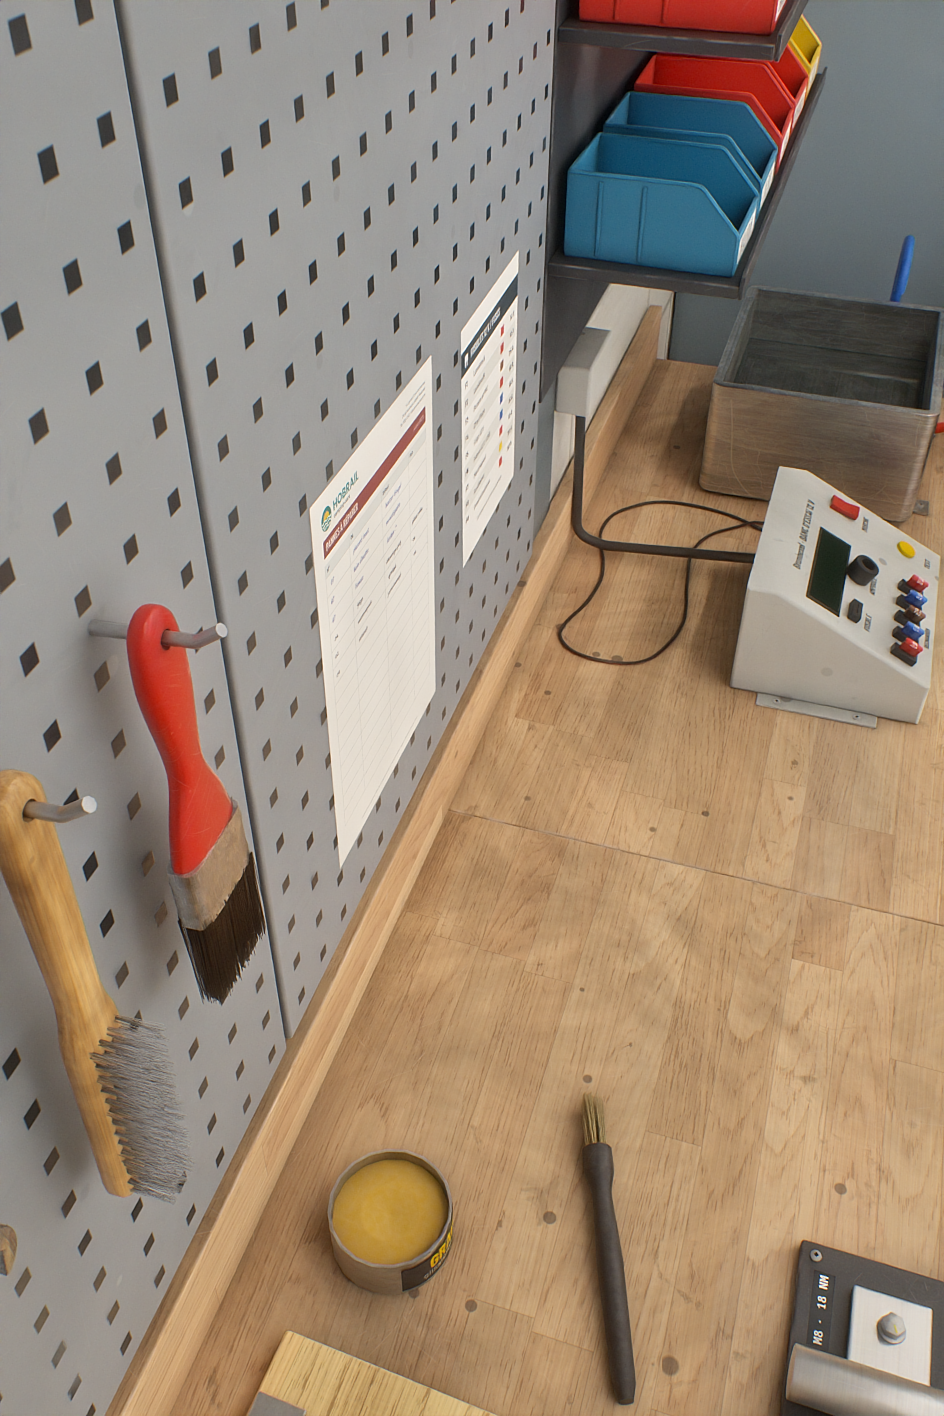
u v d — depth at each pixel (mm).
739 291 1115
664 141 1170
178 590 588
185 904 585
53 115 433
